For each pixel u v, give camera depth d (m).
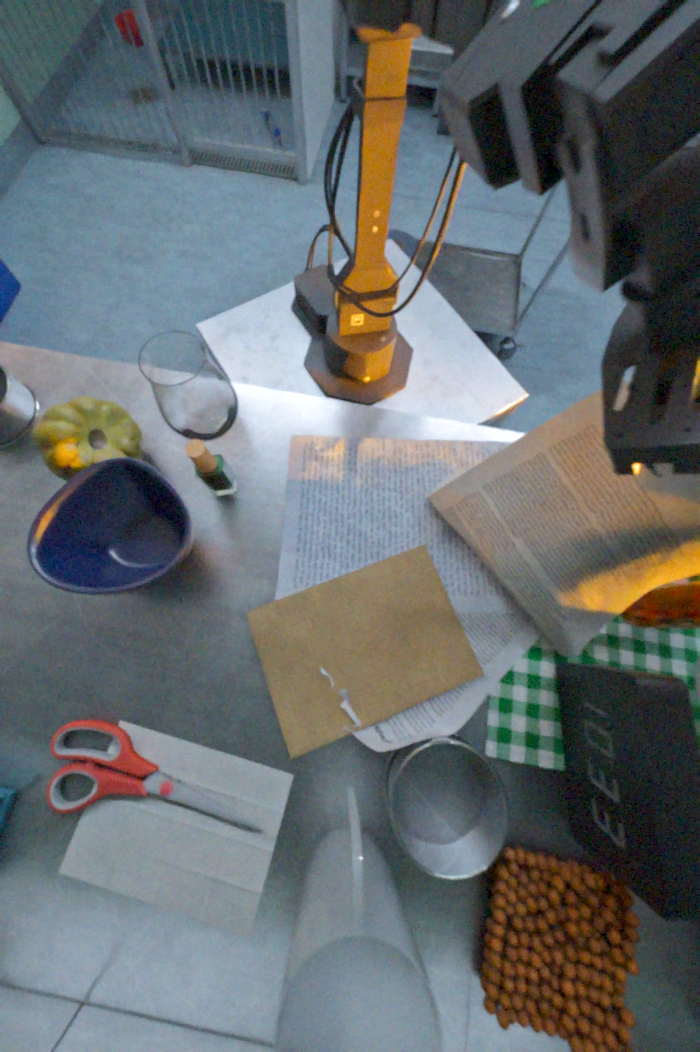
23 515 0.393
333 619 0.365
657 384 0.193
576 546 0.321
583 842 0.305
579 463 0.305
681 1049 0.285
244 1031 0.281
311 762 0.334
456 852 0.305
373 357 0.600
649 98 0.109
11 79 1.675
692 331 0.166
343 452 0.423
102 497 0.352
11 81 1.676
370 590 0.374
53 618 0.364
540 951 0.283
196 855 0.312
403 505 0.405
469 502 0.354
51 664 0.352
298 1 1.315
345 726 0.339
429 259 0.330
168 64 2.074
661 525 0.287
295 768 0.332
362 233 0.457
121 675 0.350
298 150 1.703
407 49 0.319
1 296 1.527
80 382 0.442
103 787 0.315
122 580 0.331
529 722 0.347
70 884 0.304
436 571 0.381
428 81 1.896
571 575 0.331
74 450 0.329
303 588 0.377
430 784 0.331
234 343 0.687
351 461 0.419
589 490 0.305
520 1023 0.272
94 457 0.338
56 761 0.329
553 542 0.327
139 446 0.366
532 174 0.155
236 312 0.707
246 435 0.427
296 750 0.332
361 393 0.652
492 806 0.312
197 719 0.341
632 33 0.107
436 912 0.305
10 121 1.736
